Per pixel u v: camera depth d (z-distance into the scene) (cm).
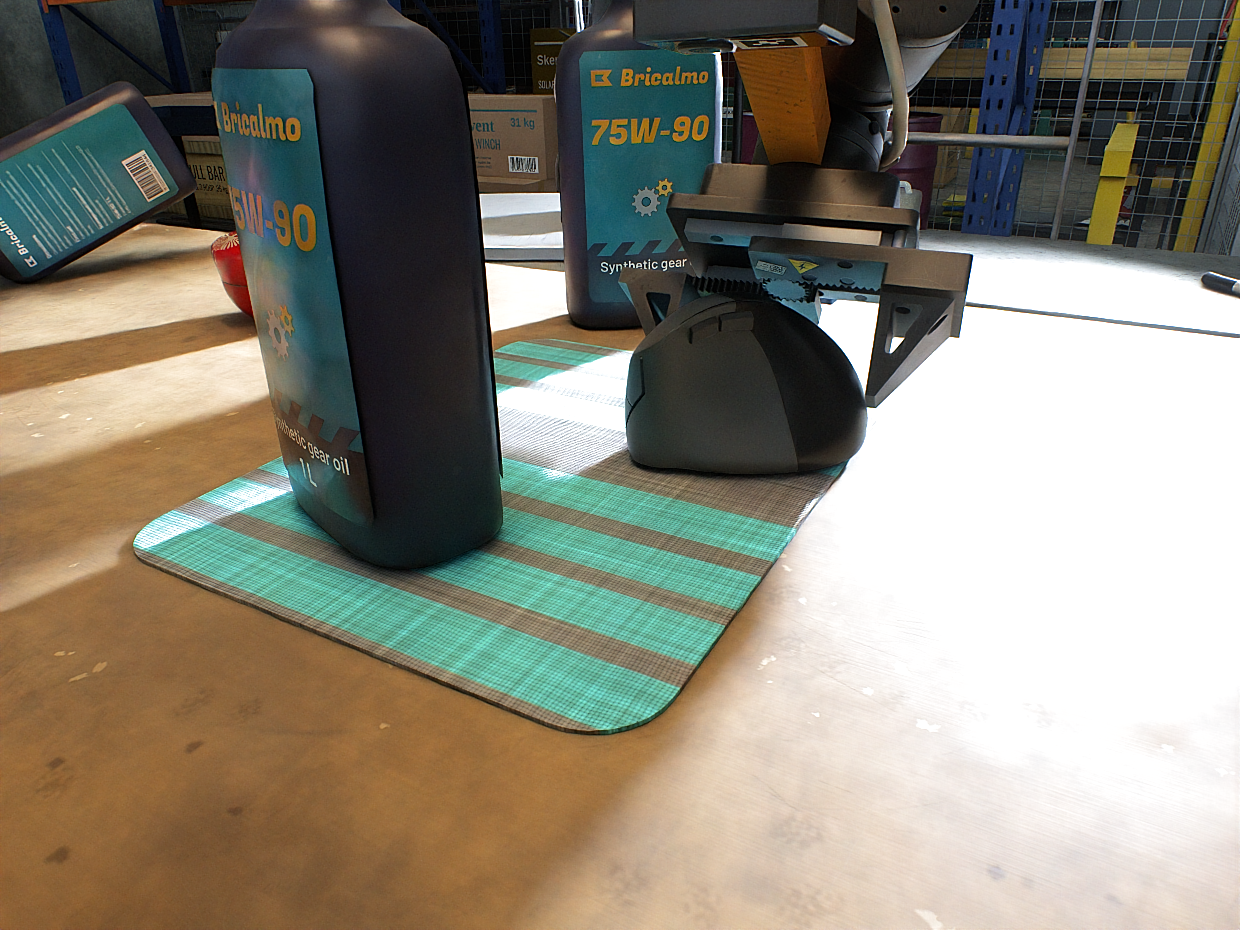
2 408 45.1
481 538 30.9
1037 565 30.0
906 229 34.4
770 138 36.2
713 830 20.3
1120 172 281.1
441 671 25.4
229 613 28.5
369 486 28.3
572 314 55.2
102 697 24.9
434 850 20.0
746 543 31.3
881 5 29.5
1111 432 39.5
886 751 22.4
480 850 20.0
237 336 55.3
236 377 48.5
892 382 35.9
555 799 21.3
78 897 19.0
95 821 20.9
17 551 32.2
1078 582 29.0
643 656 25.8
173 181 72.2
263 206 26.3
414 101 24.0
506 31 505.8
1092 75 367.7
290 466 32.4
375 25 24.0
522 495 35.0
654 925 18.2
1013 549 30.9
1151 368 46.7
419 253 25.5
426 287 26.1
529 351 50.8
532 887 19.1
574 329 55.0
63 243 68.3
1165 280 115.0
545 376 47.0
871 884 18.9
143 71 596.2
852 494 34.8
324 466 29.4
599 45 47.5
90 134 67.1
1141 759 21.9
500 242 99.7
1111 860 19.3
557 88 50.0
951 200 442.3
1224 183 350.4
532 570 30.1
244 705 24.5
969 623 27.1
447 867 19.6
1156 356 48.4
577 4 96.1
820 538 31.9
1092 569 29.7
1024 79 337.2
